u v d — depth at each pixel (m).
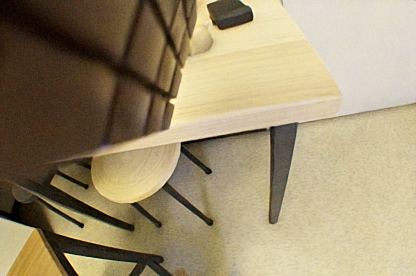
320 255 0.621
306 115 0.166
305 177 0.800
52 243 0.326
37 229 0.325
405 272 0.470
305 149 0.867
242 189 0.855
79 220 0.987
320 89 0.155
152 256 0.703
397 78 0.671
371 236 0.589
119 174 0.523
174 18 0.062
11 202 1.122
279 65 0.183
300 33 0.203
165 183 0.545
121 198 0.481
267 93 0.168
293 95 0.159
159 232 0.846
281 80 0.171
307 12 0.505
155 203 0.930
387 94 0.753
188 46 0.106
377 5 0.448
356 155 0.774
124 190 0.491
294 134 0.242
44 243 0.302
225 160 0.955
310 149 0.859
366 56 0.606
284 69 0.178
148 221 0.888
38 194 0.474
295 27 0.211
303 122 0.943
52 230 0.995
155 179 0.484
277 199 0.464
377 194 0.659
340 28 0.533
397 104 0.803
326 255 0.614
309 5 0.486
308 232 0.680
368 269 0.532
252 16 0.235
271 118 0.170
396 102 0.791
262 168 0.881
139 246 0.830
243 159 0.931
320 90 0.154
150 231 0.858
